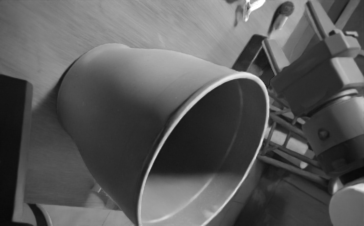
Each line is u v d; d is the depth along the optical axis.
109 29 0.446
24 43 0.384
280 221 2.908
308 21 2.485
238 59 0.654
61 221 1.683
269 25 0.684
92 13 0.422
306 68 0.519
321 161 0.504
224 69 0.362
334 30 0.510
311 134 0.506
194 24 0.544
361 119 0.475
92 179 0.534
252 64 0.698
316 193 2.827
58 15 0.396
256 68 0.714
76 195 0.526
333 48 0.494
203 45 0.579
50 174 0.478
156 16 0.488
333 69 0.495
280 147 2.412
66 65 0.427
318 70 0.509
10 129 0.102
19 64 0.389
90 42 0.436
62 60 0.420
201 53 0.583
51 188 0.489
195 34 0.555
